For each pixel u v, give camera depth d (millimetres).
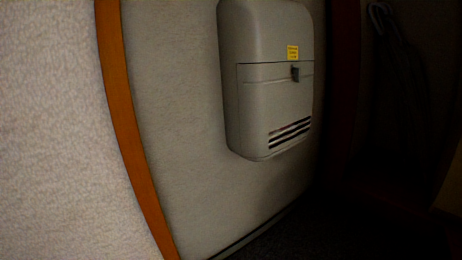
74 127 190
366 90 767
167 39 342
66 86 175
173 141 406
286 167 701
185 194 458
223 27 379
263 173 624
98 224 230
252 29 337
